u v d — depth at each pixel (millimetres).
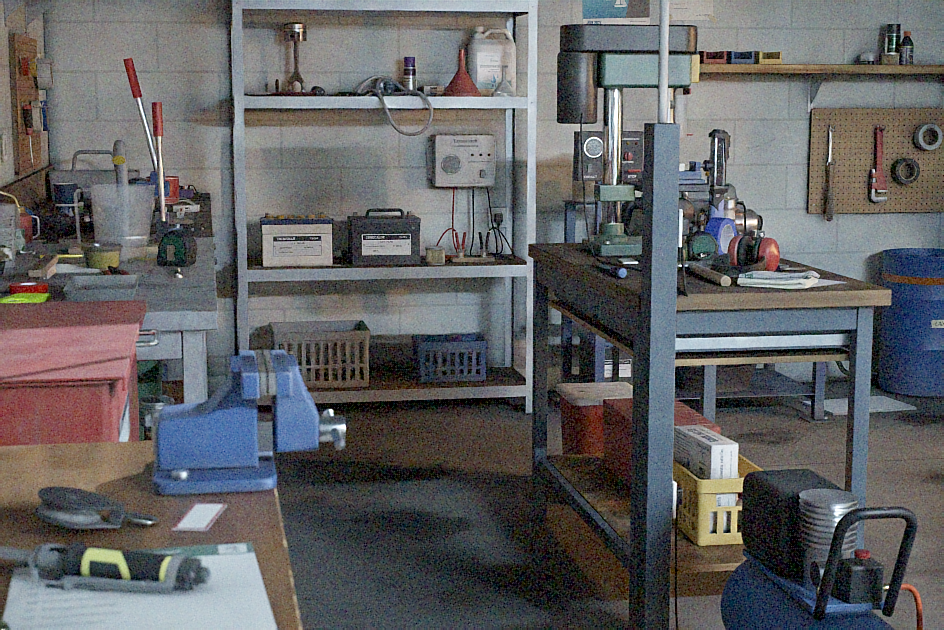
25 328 2447
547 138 6534
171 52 6206
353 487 5067
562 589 4029
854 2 6688
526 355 6192
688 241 4052
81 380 2035
